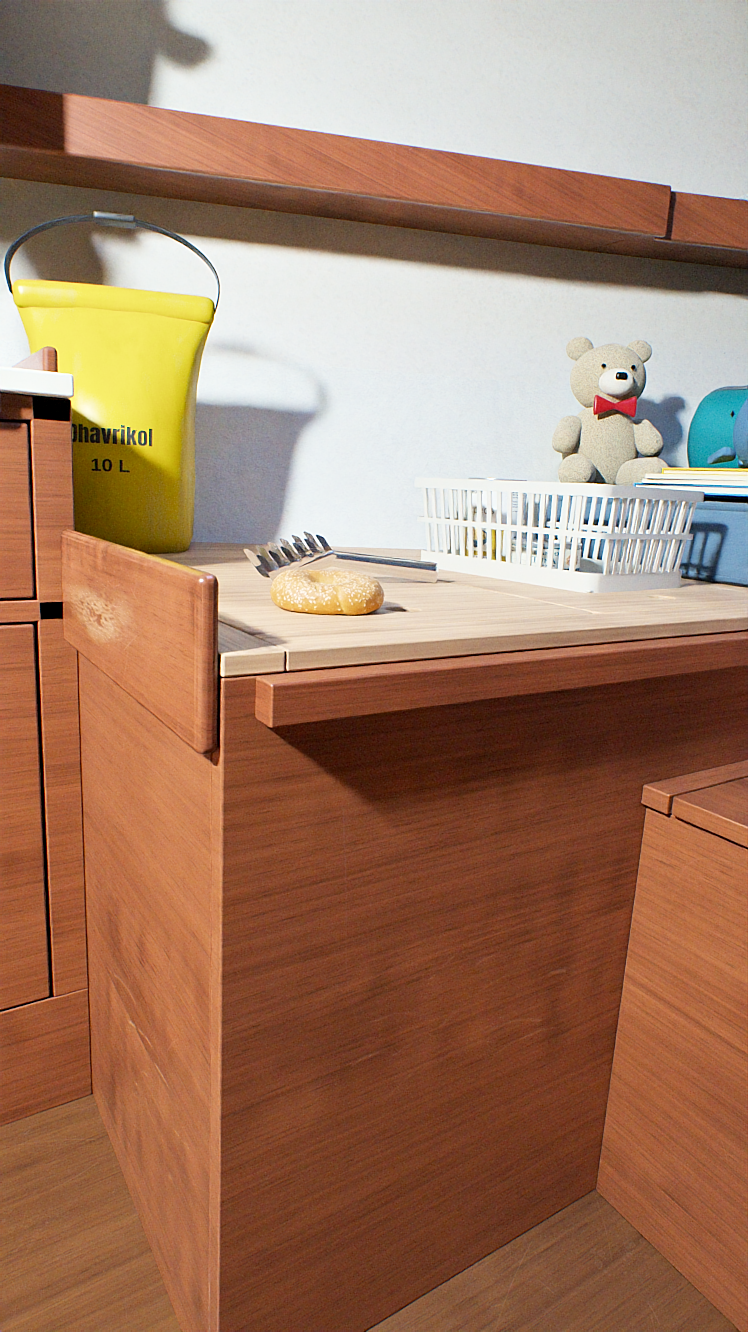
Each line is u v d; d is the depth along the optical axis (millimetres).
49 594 731
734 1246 642
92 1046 839
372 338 1334
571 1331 638
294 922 510
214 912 487
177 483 1009
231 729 458
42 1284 653
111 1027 754
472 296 1368
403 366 1349
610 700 634
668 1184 694
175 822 540
